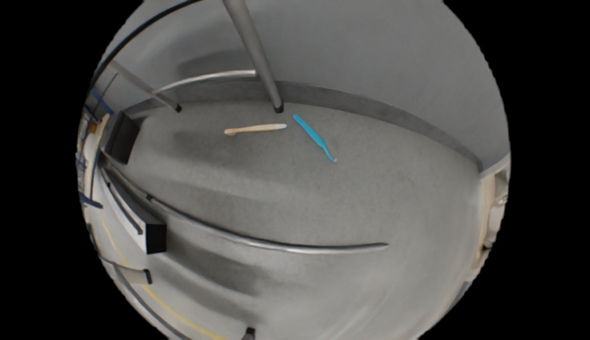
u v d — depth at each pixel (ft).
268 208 0.905
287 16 0.497
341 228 0.861
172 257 0.664
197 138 1.091
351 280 0.698
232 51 0.743
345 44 0.630
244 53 0.771
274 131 1.124
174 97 1.142
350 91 1.013
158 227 0.655
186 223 0.812
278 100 1.005
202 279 0.639
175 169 0.972
